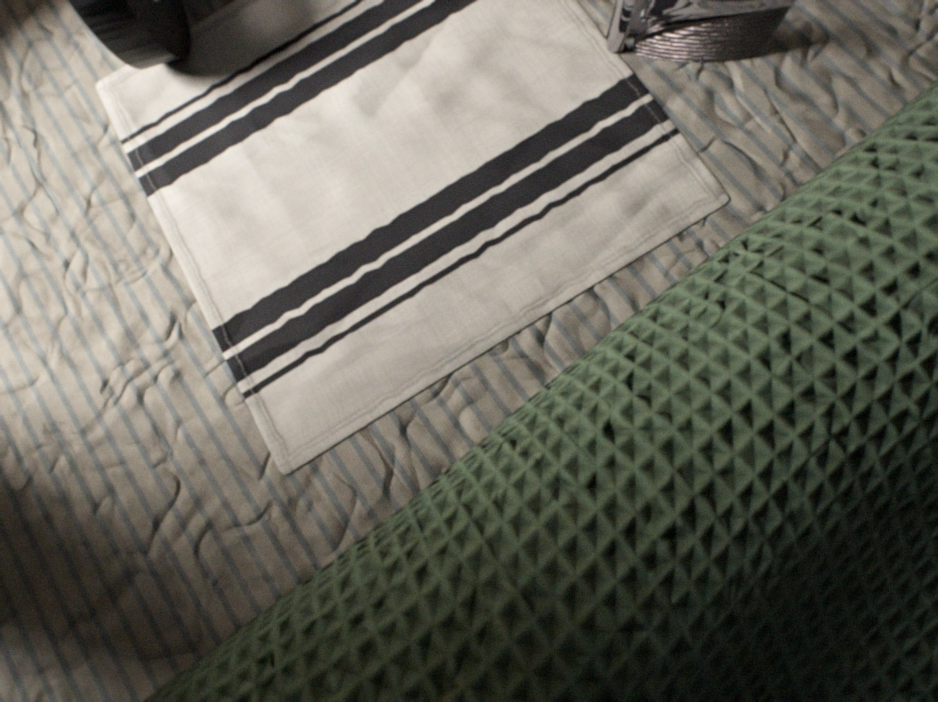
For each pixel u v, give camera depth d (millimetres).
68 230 299
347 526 253
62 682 252
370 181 286
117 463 270
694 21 257
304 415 265
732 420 184
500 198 277
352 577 208
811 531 180
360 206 284
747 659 184
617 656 168
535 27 295
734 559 175
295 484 260
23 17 332
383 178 286
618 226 268
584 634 169
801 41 279
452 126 288
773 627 185
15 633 259
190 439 269
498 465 211
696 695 177
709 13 251
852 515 183
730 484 177
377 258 277
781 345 189
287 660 195
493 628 174
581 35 291
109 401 277
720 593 173
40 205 304
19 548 267
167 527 261
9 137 315
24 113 318
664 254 264
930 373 180
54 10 331
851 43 276
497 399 258
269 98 302
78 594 259
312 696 183
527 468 203
